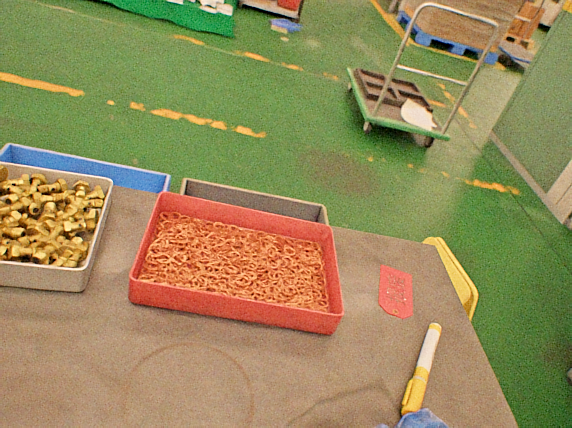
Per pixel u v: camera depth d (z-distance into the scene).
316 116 3.129
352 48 4.735
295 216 1.319
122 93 2.627
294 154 2.624
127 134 2.307
